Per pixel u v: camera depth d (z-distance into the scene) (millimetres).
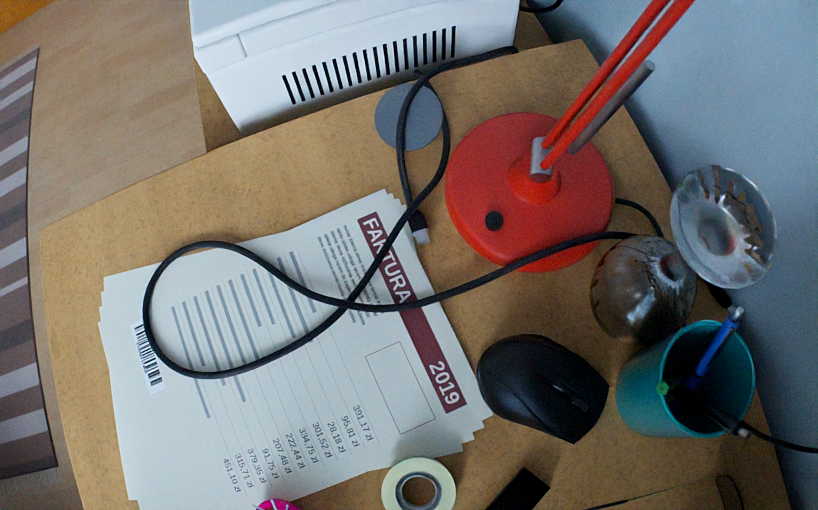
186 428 409
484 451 402
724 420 300
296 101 524
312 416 411
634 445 398
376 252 451
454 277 446
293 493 392
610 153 478
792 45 277
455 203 442
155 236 466
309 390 418
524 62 511
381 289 441
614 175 471
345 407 413
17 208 1313
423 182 473
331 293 442
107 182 1326
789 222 347
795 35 270
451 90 502
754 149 363
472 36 515
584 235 429
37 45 1535
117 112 1400
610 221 457
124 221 472
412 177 475
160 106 1395
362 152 484
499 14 493
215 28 397
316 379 420
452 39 510
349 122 494
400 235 455
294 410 413
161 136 1362
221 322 436
